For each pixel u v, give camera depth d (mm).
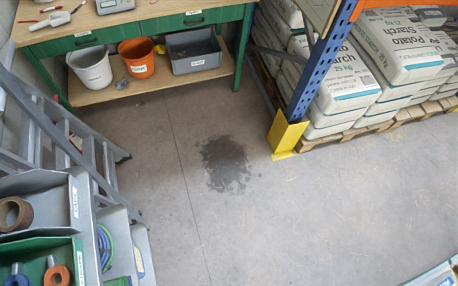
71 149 694
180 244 1648
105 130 2041
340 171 1888
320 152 1960
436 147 1986
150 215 1733
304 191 1816
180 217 1728
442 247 1613
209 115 2113
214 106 2155
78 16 1355
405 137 2028
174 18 1473
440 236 1650
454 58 1637
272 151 1962
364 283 1529
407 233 1669
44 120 568
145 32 1502
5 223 704
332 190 1819
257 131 2044
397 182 1845
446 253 1592
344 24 1021
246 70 2344
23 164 854
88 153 1433
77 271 607
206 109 2141
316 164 1913
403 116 1952
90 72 1798
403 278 1533
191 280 1550
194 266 1588
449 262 1321
